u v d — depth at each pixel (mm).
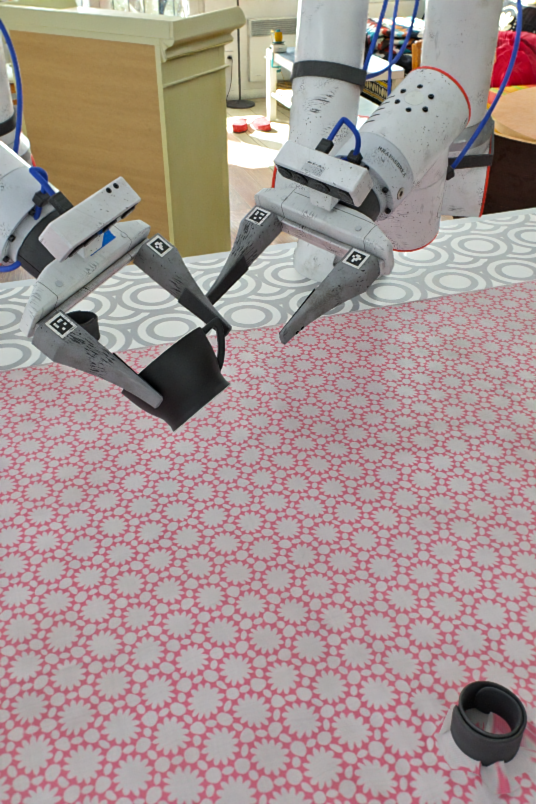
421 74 771
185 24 2239
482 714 568
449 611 650
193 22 2268
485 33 944
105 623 641
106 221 623
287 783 527
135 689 589
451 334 1044
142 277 1199
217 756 544
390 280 1187
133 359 993
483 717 565
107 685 592
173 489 781
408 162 742
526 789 520
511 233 1341
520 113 2609
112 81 2386
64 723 565
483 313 1094
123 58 2326
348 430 863
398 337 1038
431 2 940
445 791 520
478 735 523
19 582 679
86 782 529
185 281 704
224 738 555
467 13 922
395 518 744
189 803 516
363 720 566
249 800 518
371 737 555
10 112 934
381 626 637
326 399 915
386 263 707
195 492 777
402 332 1049
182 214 2569
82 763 540
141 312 1102
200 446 840
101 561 699
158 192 2504
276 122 5365
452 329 1056
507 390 930
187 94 2419
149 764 539
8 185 638
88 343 625
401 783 527
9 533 729
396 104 756
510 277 1194
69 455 828
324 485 783
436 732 555
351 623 637
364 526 735
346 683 592
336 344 1023
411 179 752
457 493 774
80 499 769
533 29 4846
